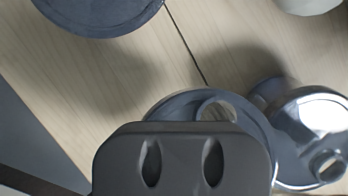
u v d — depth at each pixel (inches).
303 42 15.16
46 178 38.88
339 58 15.77
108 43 13.68
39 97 13.97
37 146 37.32
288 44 15.07
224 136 3.82
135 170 3.83
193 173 3.83
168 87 14.80
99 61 13.87
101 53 13.77
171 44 14.15
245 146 3.82
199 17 13.95
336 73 16.02
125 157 3.82
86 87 14.16
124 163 3.82
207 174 3.92
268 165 3.83
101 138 15.09
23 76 13.56
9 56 13.20
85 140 14.99
